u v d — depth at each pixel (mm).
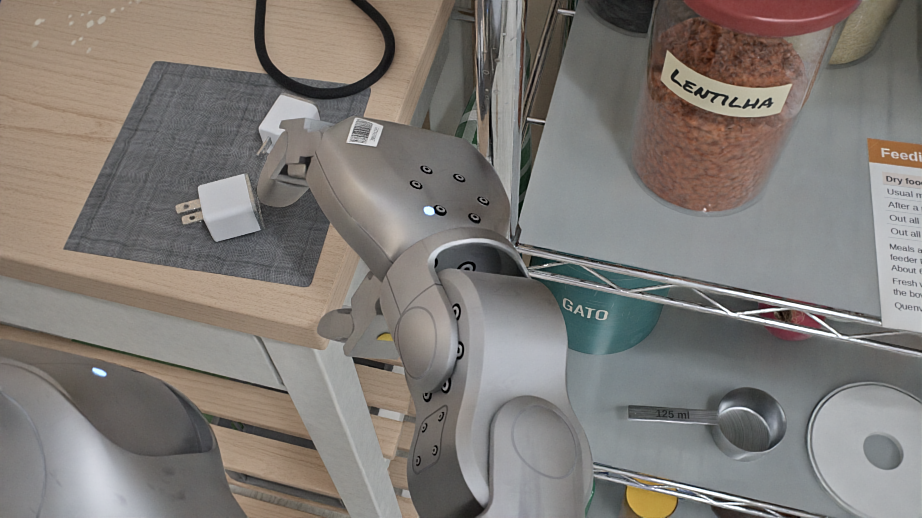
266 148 577
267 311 538
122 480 254
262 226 560
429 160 392
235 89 628
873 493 864
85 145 606
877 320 549
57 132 613
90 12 671
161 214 574
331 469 828
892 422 901
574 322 904
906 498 861
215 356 654
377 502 904
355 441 754
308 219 570
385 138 391
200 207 551
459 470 294
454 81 896
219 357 653
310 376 632
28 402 255
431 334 320
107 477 252
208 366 677
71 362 288
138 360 996
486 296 320
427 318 324
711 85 485
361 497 889
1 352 275
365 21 661
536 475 292
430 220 359
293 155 425
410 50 645
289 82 620
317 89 616
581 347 944
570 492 297
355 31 656
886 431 896
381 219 361
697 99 499
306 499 1214
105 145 606
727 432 907
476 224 369
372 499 886
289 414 960
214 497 276
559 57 876
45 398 256
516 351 317
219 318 557
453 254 362
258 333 561
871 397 915
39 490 248
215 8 671
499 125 475
